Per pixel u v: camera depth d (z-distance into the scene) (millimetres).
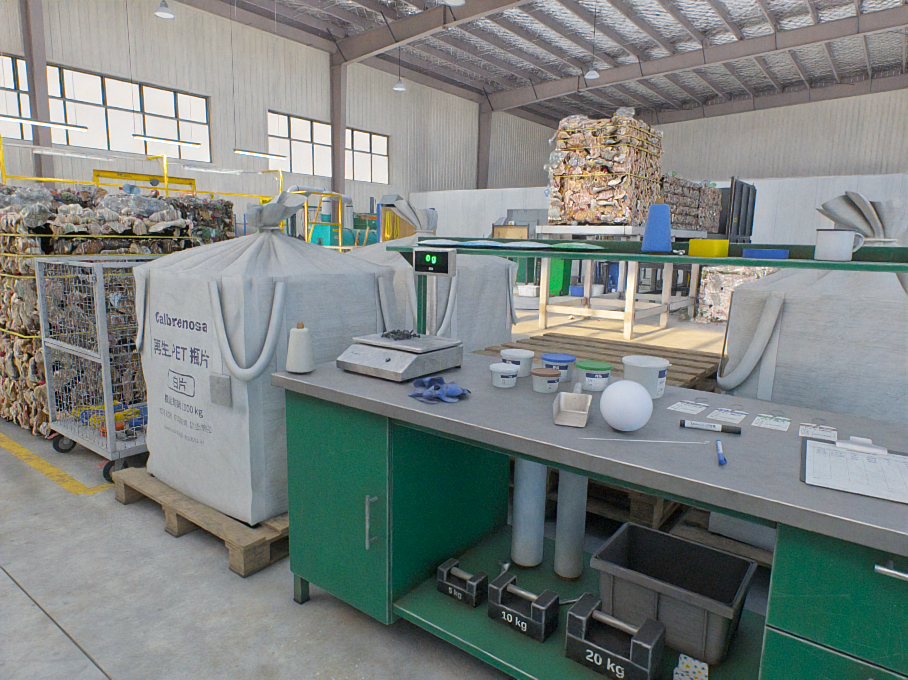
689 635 1597
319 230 14325
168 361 2587
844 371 2047
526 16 19854
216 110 18132
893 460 1272
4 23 13760
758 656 1618
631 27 21003
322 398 1806
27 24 14079
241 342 2274
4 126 14099
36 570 2282
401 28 19320
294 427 1975
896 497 1084
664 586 1598
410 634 1961
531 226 17675
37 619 1996
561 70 25837
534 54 23679
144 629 1958
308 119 21021
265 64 19285
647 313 8347
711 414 1594
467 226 23846
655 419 1540
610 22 20537
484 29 20953
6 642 1882
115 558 2377
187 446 2534
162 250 4139
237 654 1851
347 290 2623
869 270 1391
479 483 2140
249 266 2318
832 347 2066
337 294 2595
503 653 1608
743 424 1514
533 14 19226
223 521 2412
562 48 23049
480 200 23319
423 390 1760
